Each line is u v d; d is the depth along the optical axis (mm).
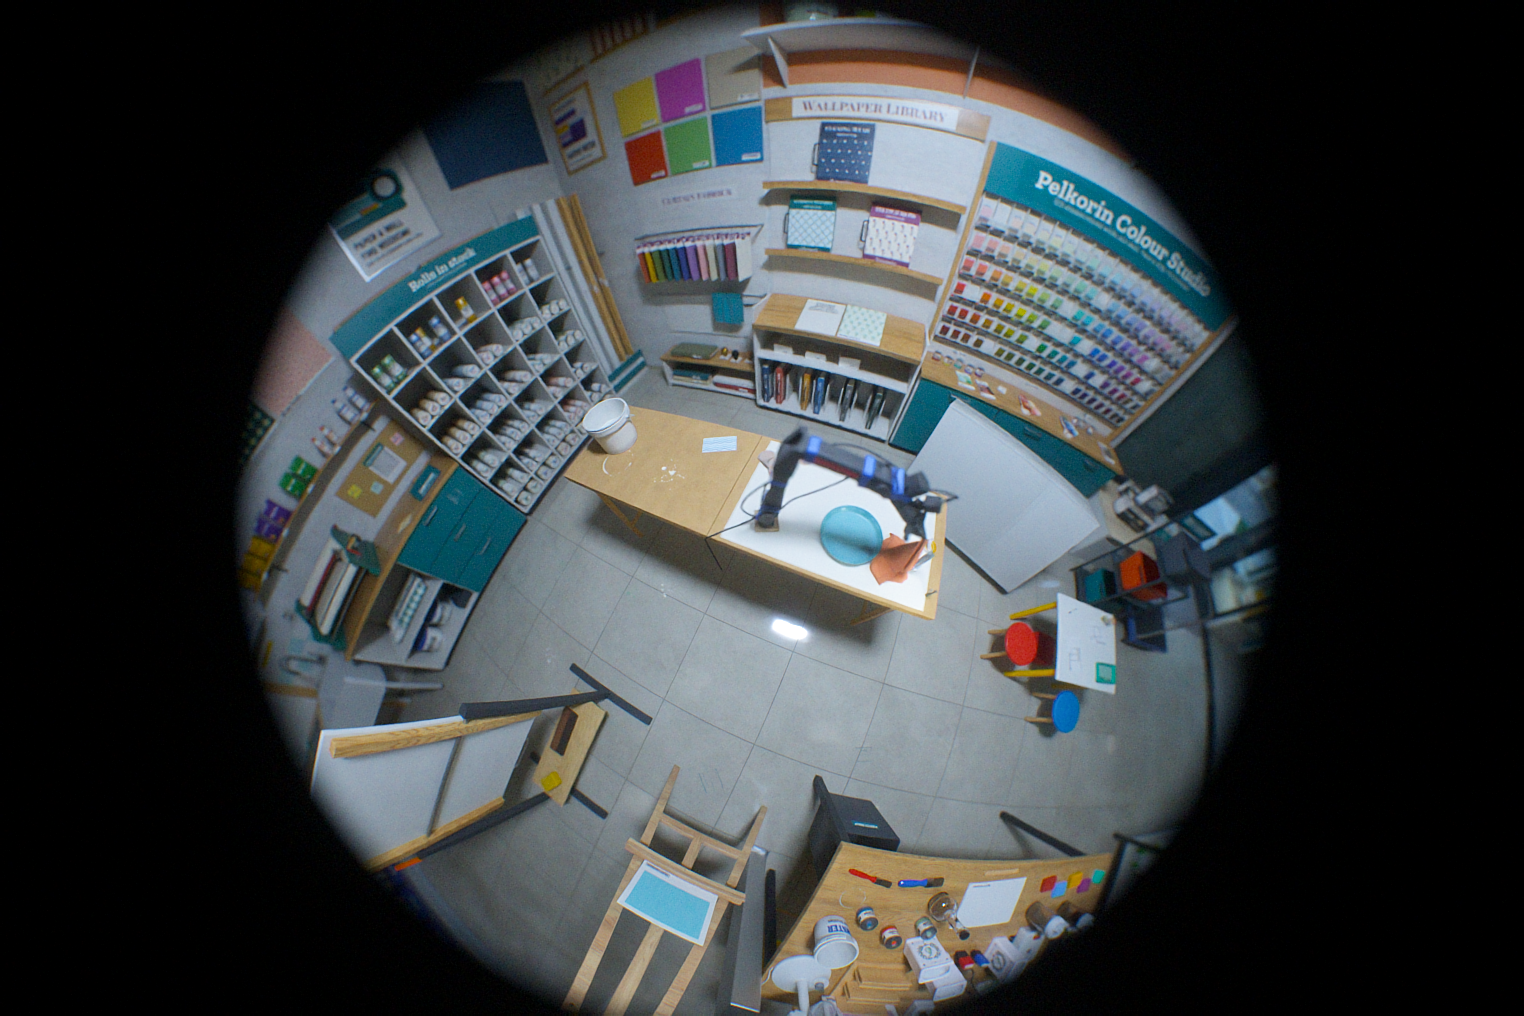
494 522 1669
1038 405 1380
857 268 1374
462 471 1316
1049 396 1364
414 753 330
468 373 1143
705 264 1550
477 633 1561
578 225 1426
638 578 1769
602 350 2444
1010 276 922
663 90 539
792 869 884
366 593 803
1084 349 953
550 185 1073
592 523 1994
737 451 1202
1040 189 462
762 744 1271
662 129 786
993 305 1126
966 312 1251
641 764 1210
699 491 1110
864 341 1500
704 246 1442
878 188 830
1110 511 1303
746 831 1018
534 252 1177
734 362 2274
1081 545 1508
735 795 1129
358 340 459
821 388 2038
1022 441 1473
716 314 1986
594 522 1997
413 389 1043
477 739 577
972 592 1588
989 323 1225
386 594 1120
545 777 941
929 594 836
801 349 1974
